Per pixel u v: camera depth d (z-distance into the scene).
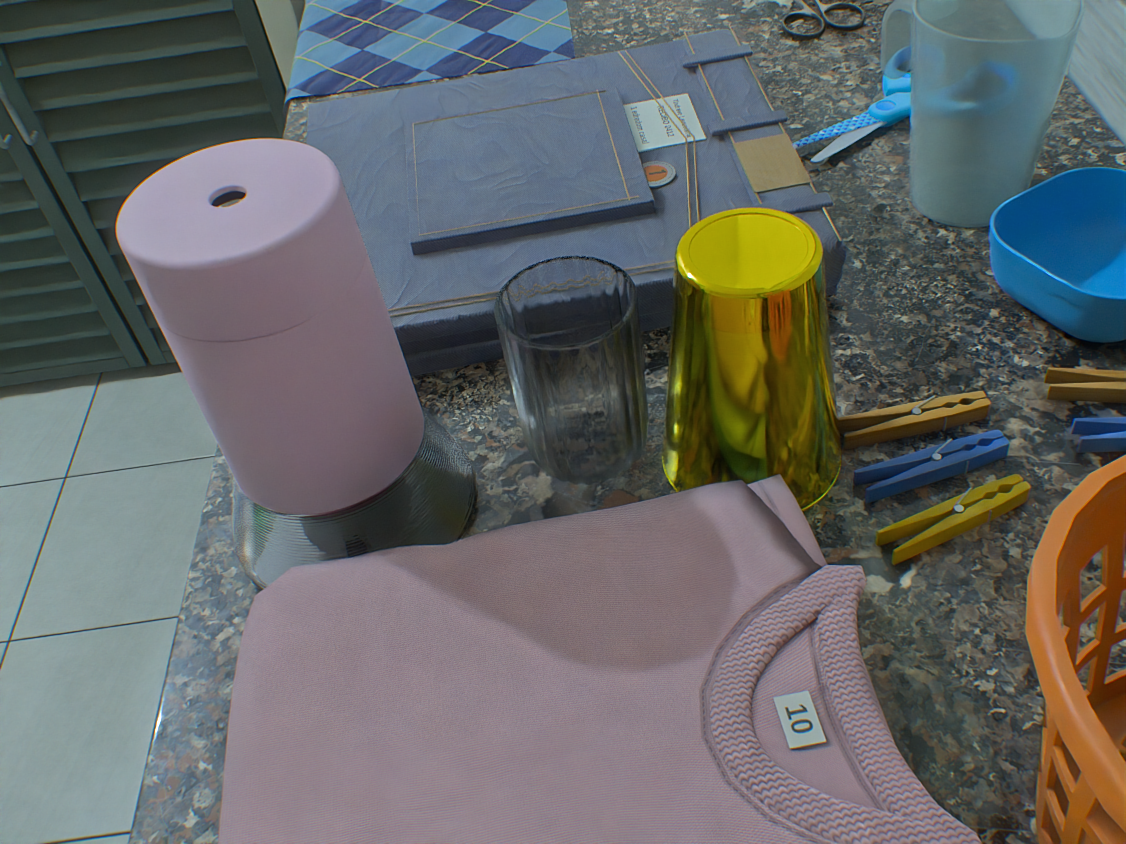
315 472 0.467
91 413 2.016
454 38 0.912
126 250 0.405
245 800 0.391
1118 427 0.524
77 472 1.910
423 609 0.434
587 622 0.425
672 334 0.486
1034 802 0.410
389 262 0.640
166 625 1.652
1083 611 0.378
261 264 0.396
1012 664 0.451
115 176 1.780
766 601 0.426
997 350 0.580
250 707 0.413
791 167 0.651
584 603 0.430
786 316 0.446
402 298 0.614
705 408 0.484
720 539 0.444
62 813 1.455
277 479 0.470
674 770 0.382
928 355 0.583
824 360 0.479
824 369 0.481
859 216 0.676
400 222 0.668
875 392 0.568
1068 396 0.547
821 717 0.393
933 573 0.486
